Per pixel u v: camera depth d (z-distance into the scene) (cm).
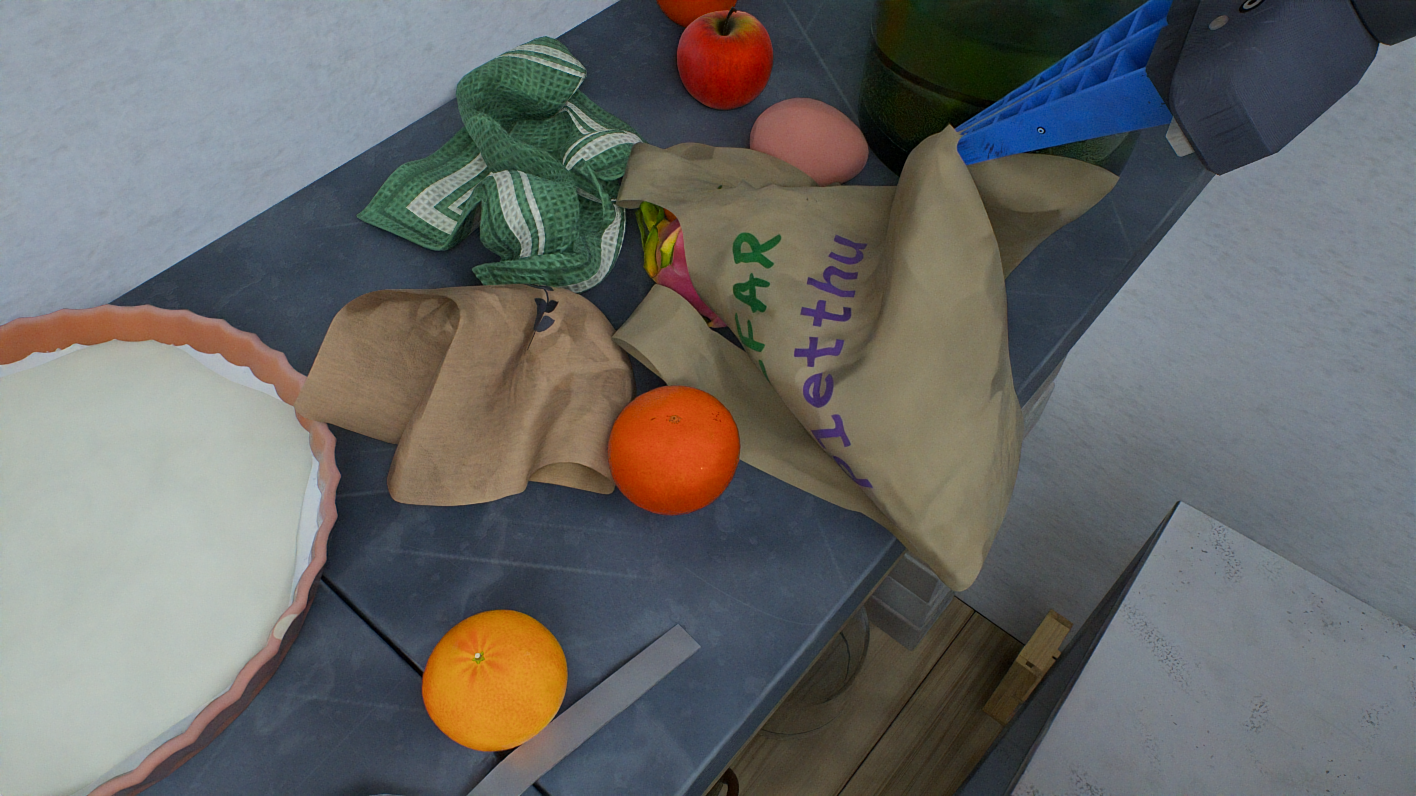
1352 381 78.7
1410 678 49.6
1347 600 52.1
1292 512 90.9
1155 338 89.0
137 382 51.0
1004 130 40.0
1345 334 76.6
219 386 51.0
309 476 47.9
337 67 63.5
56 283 56.7
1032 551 121.6
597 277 58.3
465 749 43.4
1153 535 57.3
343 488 51.6
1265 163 72.4
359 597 47.8
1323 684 49.3
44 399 50.3
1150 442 97.3
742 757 126.2
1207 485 95.8
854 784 124.3
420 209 63.5
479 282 60.7
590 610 47.5
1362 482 83.9
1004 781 86.9
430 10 66.8
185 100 56.8
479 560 49.1
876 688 131.9
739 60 67.1
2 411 49.8
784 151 62.0
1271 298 78.9
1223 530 54.7
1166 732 47.8
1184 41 33.0
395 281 60.7
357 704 44.6
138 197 57.8
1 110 49.6
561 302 51.6
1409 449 79.1
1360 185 68.9
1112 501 106.3
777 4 80.0
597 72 74.1
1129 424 97.7
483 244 59.2
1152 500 102.1
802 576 48.8
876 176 67.2
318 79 62.9
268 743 43.5
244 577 44.4
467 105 63.1
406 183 63.6
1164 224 65.8
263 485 47.3
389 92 67.8
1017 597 130.0
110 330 52.7
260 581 44.3
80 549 45.1
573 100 70.7
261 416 49.8
